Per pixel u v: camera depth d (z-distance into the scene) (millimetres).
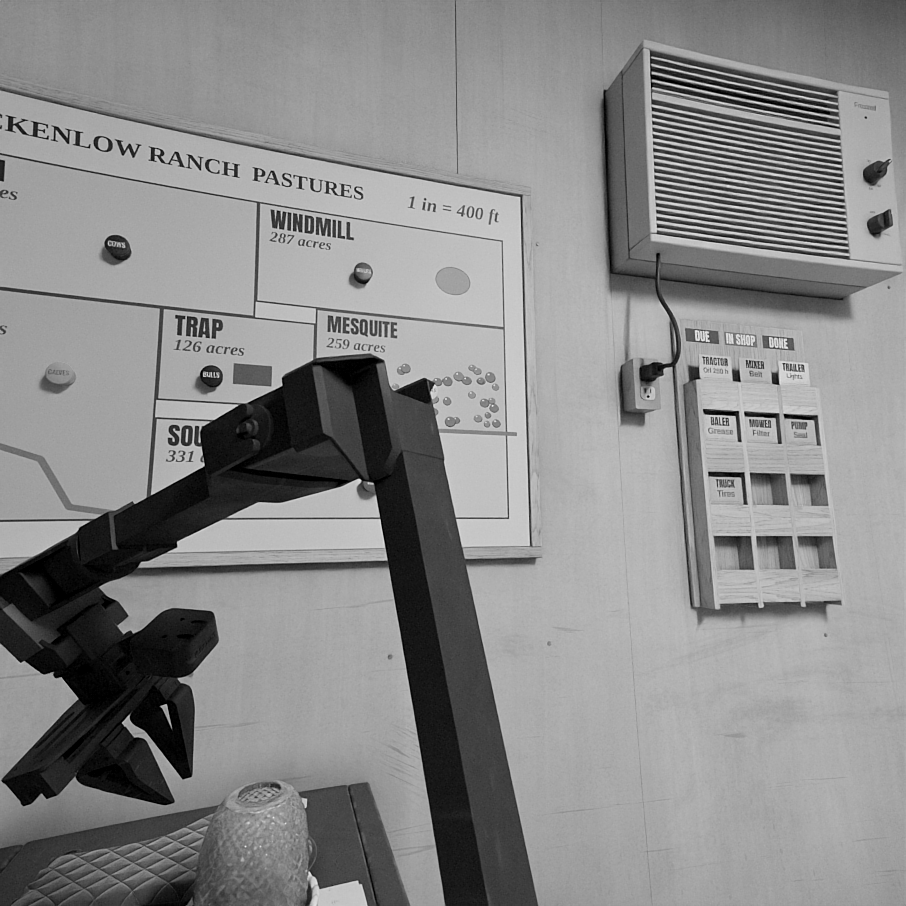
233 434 288
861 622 1242
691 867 1049
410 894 911
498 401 1067
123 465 874
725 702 1121
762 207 1178
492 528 1025
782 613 1191
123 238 905
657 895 1023
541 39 1239
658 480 1157
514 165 1174
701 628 1132
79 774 460
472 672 264
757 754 1122
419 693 250
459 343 1063
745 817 1094
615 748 1043
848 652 1220
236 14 1053
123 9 998
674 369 1204
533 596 1043
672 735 1078
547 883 973
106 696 460
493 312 1093
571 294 1167
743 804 1097
